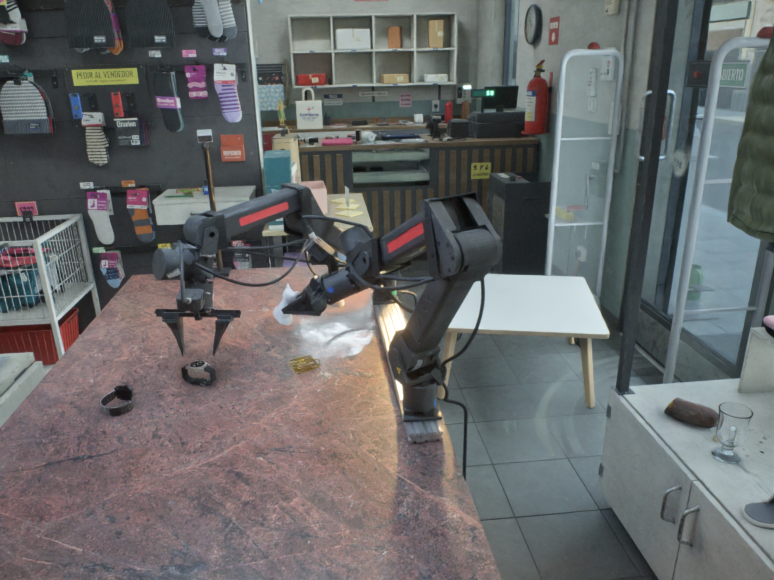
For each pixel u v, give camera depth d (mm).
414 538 829
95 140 2873
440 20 5941
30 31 2753
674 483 1585
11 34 2662
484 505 2123
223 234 1224
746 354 1843
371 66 6229
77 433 1090
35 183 2986
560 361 3141
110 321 1585
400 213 4659
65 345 2930
